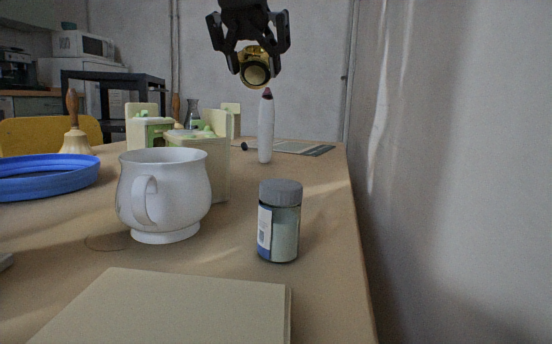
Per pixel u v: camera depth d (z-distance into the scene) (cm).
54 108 241.3
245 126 303.7
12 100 209.2
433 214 21.0
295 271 24.4
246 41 289.2
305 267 25.1
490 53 14.8
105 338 14.1
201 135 39.7
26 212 34.7
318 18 268.0
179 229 28.2
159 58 317.8
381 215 41.8
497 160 13.4
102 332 14.5
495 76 14.1
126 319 15.4
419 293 22.8
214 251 27.2
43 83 280.3
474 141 15.7
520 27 12.4
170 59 308.3
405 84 33.1
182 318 15.6
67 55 273.9
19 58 227.4
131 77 200.6
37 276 22.7
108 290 17.6
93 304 16.4
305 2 268.8
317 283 22.9
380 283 38.6
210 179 38.6
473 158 15.7
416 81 28.5
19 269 23.5
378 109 53.0
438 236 19.8
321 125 282.6
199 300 17.0
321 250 28.0
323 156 76.4
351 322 19.0
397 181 33.3
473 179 15.5
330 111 278.3
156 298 17.0
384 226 38.9
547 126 10.4
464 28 18.2
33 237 28.7
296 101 285.4
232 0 39.5
